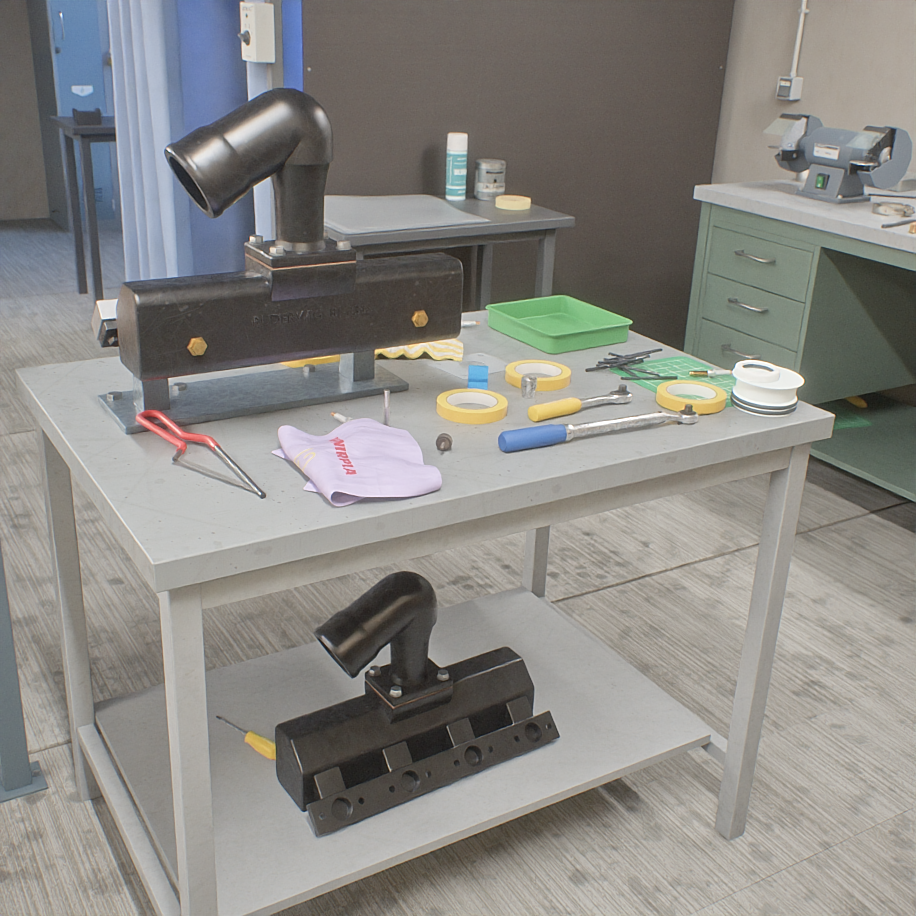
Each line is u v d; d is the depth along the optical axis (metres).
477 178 3.720
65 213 6.701
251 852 1.767
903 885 2.020
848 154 3.248
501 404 1.720
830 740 2.401
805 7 3.954
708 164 4.364
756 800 2.214
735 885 2.002
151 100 4.258
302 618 2.775
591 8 3.848
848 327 3.368
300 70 5.196
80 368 1.858
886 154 3.193
